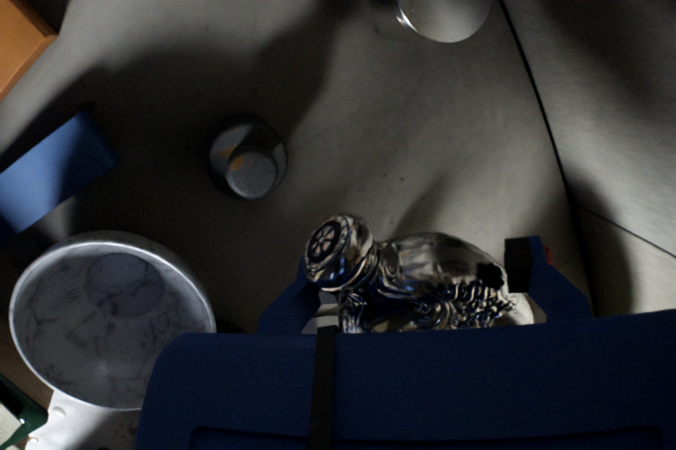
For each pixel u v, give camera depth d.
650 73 0.218
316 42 0.278
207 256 0.313
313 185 0.316
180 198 0.292
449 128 0.329
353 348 0.141
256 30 0.265
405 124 0.318
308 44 0.277
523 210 0.381
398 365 0.132
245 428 0.129
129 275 0.297
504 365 0.122
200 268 0.315
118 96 0.255
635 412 0.099
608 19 0.222
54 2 0.222
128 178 0.276
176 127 0.274
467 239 0.375
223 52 0.264
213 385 0.144
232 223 0.309
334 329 0.149
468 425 0.113
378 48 0.290
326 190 0.320
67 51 0.236
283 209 0.316
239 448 0.127
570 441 0.102
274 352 0.148
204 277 0.319
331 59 0.285
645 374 0.105
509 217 0.379
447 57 0.306
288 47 0.274
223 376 0.145
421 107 0.316
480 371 0.123
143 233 0.293
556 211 0.395
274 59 0.275
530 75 0.338
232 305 0.334
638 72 0.227
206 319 0.278
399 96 0.308
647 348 0.110
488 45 0.311
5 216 0.251
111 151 0.259
